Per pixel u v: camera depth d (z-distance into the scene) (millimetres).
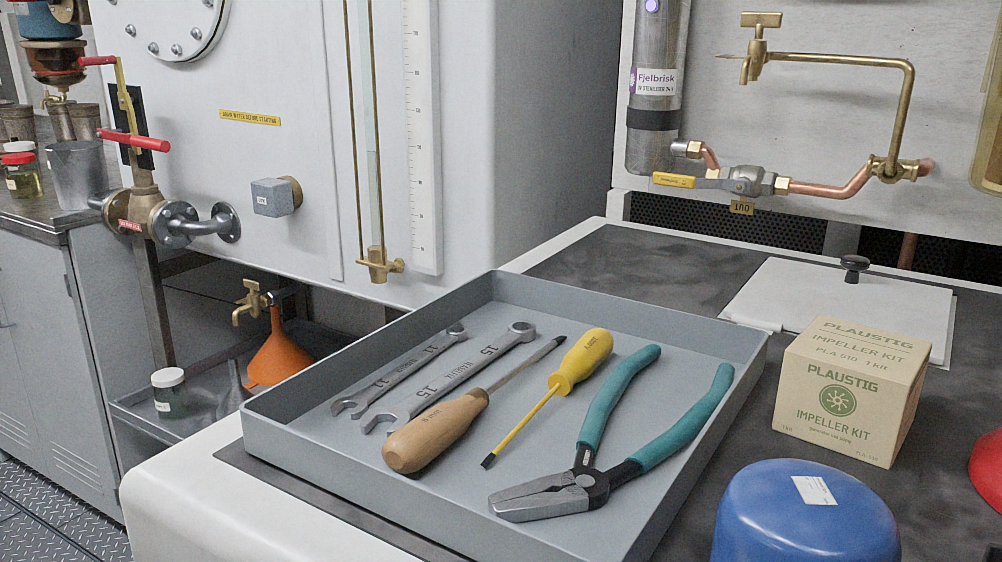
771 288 725
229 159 1303
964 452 476
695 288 739
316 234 1241
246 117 1241
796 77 843
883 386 443
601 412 489
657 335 615
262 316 1996
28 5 1814
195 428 1546
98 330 1601
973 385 559
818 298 702
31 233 1532
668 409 516
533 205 1134
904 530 406
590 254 833
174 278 1737
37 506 1969
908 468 459
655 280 759
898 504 426
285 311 1984
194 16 1199
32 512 1948
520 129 1053
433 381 536
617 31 1266
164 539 440
